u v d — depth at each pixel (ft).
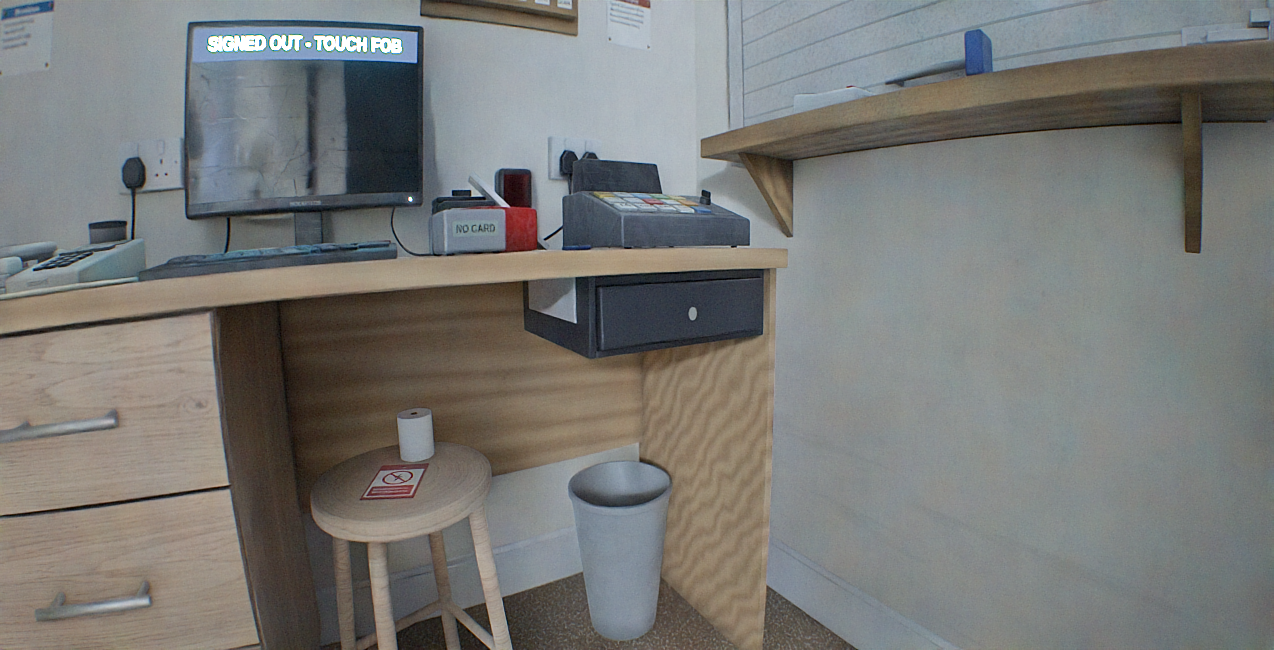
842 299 3.673
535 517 4.516
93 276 1.551
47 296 1.207
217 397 1.656
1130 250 1.979
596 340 2.587
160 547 1.539
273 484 2.494
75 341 1.311
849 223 3.563
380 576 2.242
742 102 4.183
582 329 2.602
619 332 2.565
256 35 2.602
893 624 3.336
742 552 3.647
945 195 2.891
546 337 3.088
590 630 3.991
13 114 1.960
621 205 2.953
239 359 2.009
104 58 2.327
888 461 3.395
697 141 5.052
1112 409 2.101
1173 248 1.790
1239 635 1.475
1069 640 2.279
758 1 3.906
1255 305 1.461
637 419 4.780
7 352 1.137
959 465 2.919
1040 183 2.368
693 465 4.127
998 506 2.691
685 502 4.264
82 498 1.346
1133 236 1.960
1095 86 1.617
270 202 2.786
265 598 1.982
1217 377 1.632
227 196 2.628
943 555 3.026
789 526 4.292
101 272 1.612
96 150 2.379
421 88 3.241
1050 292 2.372
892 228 3.253
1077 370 2.262
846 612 3.719
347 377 3.392
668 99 4.853
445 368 3.788
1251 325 1.481
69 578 1.307
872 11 3.016
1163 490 1.866
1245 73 1.099
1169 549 1.826
